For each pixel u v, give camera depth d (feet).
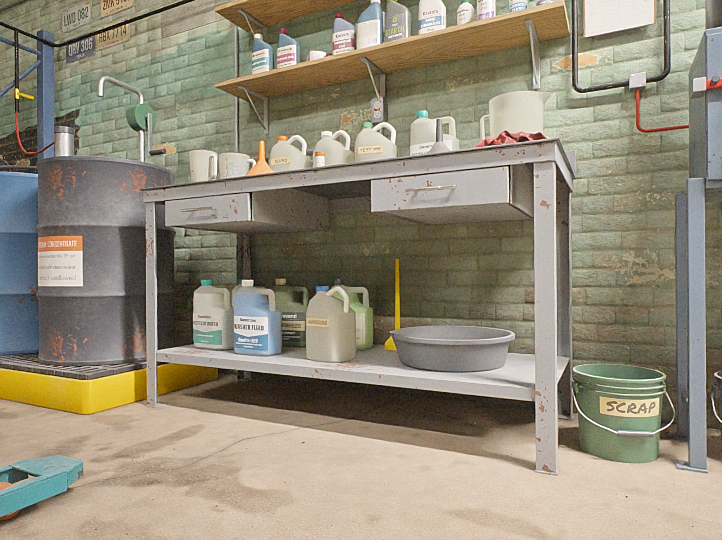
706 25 4.701
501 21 5.755
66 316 6.790
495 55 6.536
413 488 4.013
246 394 7.177
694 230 4.329
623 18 5.782
